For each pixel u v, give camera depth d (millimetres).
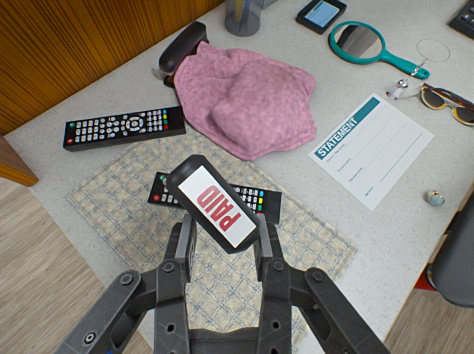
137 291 104
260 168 394
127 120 389
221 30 519
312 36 526
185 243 127
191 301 310
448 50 528
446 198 390
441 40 540
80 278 972
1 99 361
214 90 444
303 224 357
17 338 887
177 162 387
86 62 416
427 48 528
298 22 540
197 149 398
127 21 422
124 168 378
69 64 398
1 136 384
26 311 920
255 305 312
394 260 347
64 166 378
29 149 387
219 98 426
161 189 346
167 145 398
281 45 510
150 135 384
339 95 464
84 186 363
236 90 382
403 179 399
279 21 540
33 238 1023
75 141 372
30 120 409
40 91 393
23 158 380
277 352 80
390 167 406
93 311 93
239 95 377
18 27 321
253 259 334
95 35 398
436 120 451
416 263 347
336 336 94
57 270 979
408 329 961
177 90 424
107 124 384
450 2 596
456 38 545
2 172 315
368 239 357
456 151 426
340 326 92
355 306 321
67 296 945
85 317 91
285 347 81
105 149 394
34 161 379
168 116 394
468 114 457
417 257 351
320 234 353
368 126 437
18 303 929
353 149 416
